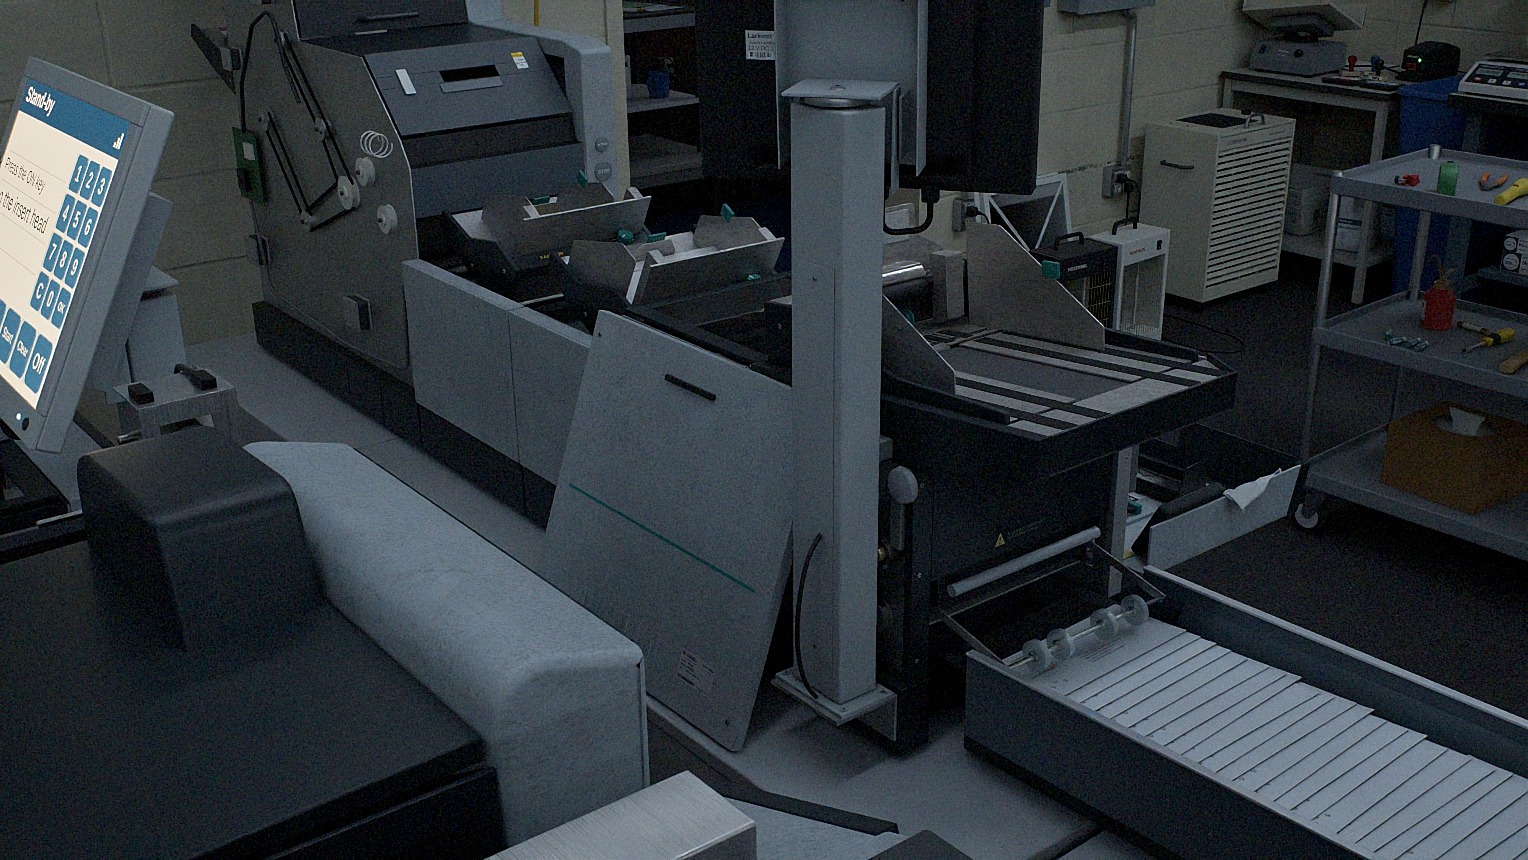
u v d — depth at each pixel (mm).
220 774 802
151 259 1548
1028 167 1646
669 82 6581
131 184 1403
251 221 3615
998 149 1647
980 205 5056
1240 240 5425
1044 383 1761
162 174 3460
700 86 1714
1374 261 5434
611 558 2060
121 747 828
